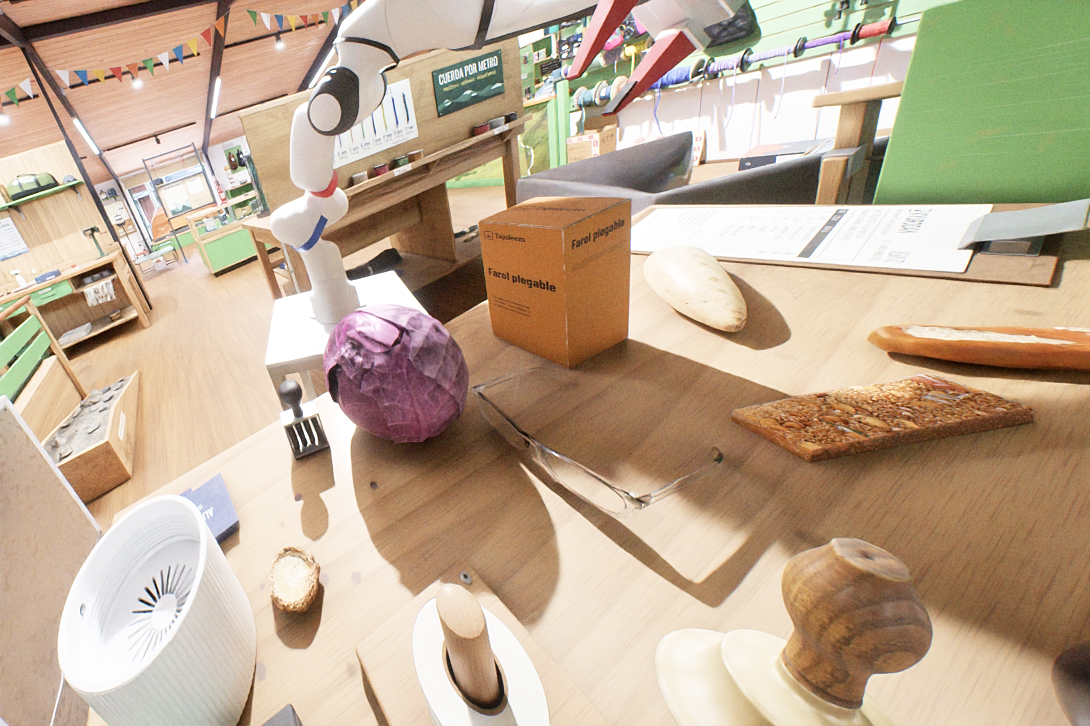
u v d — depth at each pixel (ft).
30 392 6.051
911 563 0.624
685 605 0.667
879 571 0.348
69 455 4.872
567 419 1.086
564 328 1.208
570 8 1.356
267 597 0.913
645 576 0.719
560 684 0.603
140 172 26.530
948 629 0.555
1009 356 0.819
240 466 1.353
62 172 11.185
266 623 0.862
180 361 8.148
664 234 1.817
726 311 1.147
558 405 1.140
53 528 2.896
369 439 1.267
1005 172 1.278
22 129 15.883
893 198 1.490
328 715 0.690
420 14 1.509
